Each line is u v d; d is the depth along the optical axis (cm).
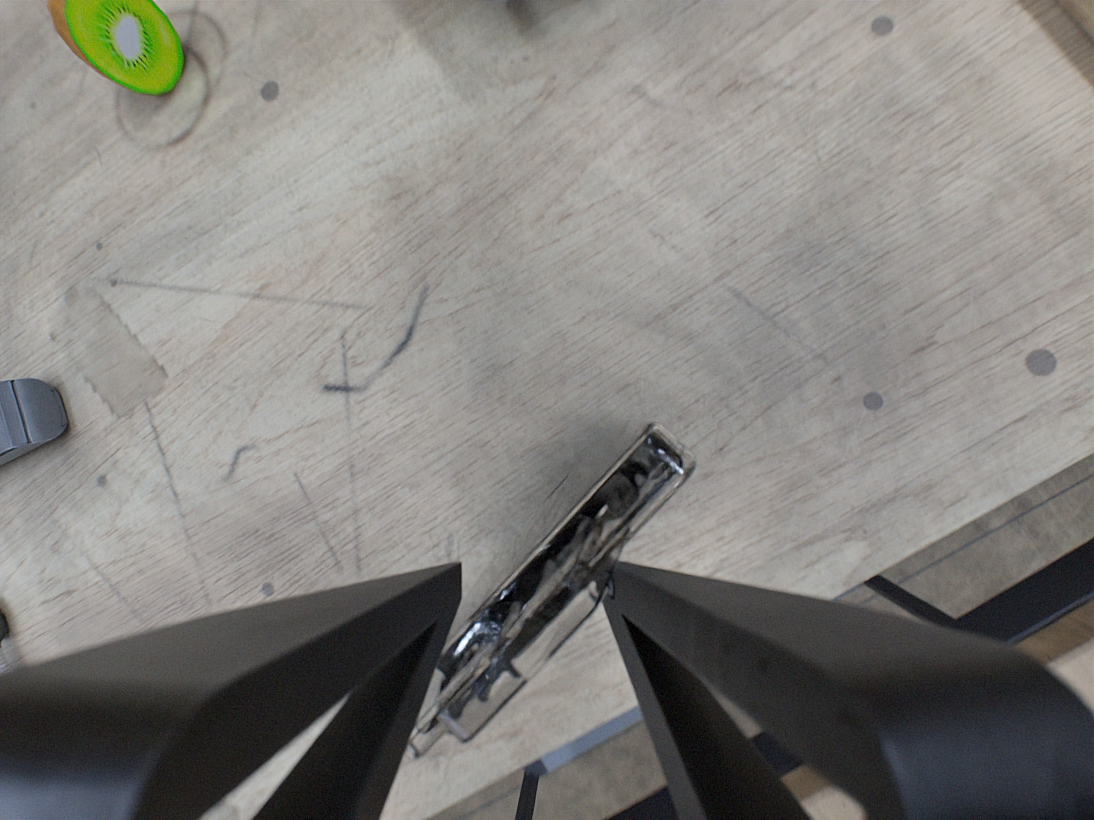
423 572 8.2
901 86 19.6
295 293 23.5
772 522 19.6
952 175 19.1
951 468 18.6
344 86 23.6
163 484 24.2
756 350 20.0
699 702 6.5
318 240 23.4
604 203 21.3
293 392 23.3
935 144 19.3
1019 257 18.6
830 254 19.7
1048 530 91.5
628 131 21.3
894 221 19.4
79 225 25.8
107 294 25.3
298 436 23.1
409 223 22.7
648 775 101.0
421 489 22.0
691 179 20.7
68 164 26.1
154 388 24.5
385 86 23.2
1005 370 18.5
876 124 19.6
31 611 25.1
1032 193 18.6
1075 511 90.9
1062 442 18.1
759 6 20.6
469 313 22.0
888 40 19.7
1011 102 18.9
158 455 24.3
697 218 20.6
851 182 19.7
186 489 23.9
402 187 22.8
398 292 22.6
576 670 20.5
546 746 20.6
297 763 5.6
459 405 21.9
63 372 25.5
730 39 20.7
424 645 7.5
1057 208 18.5
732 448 20.0
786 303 19.9
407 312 22.5
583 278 21.3
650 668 7.1
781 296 19.9
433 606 7.8
